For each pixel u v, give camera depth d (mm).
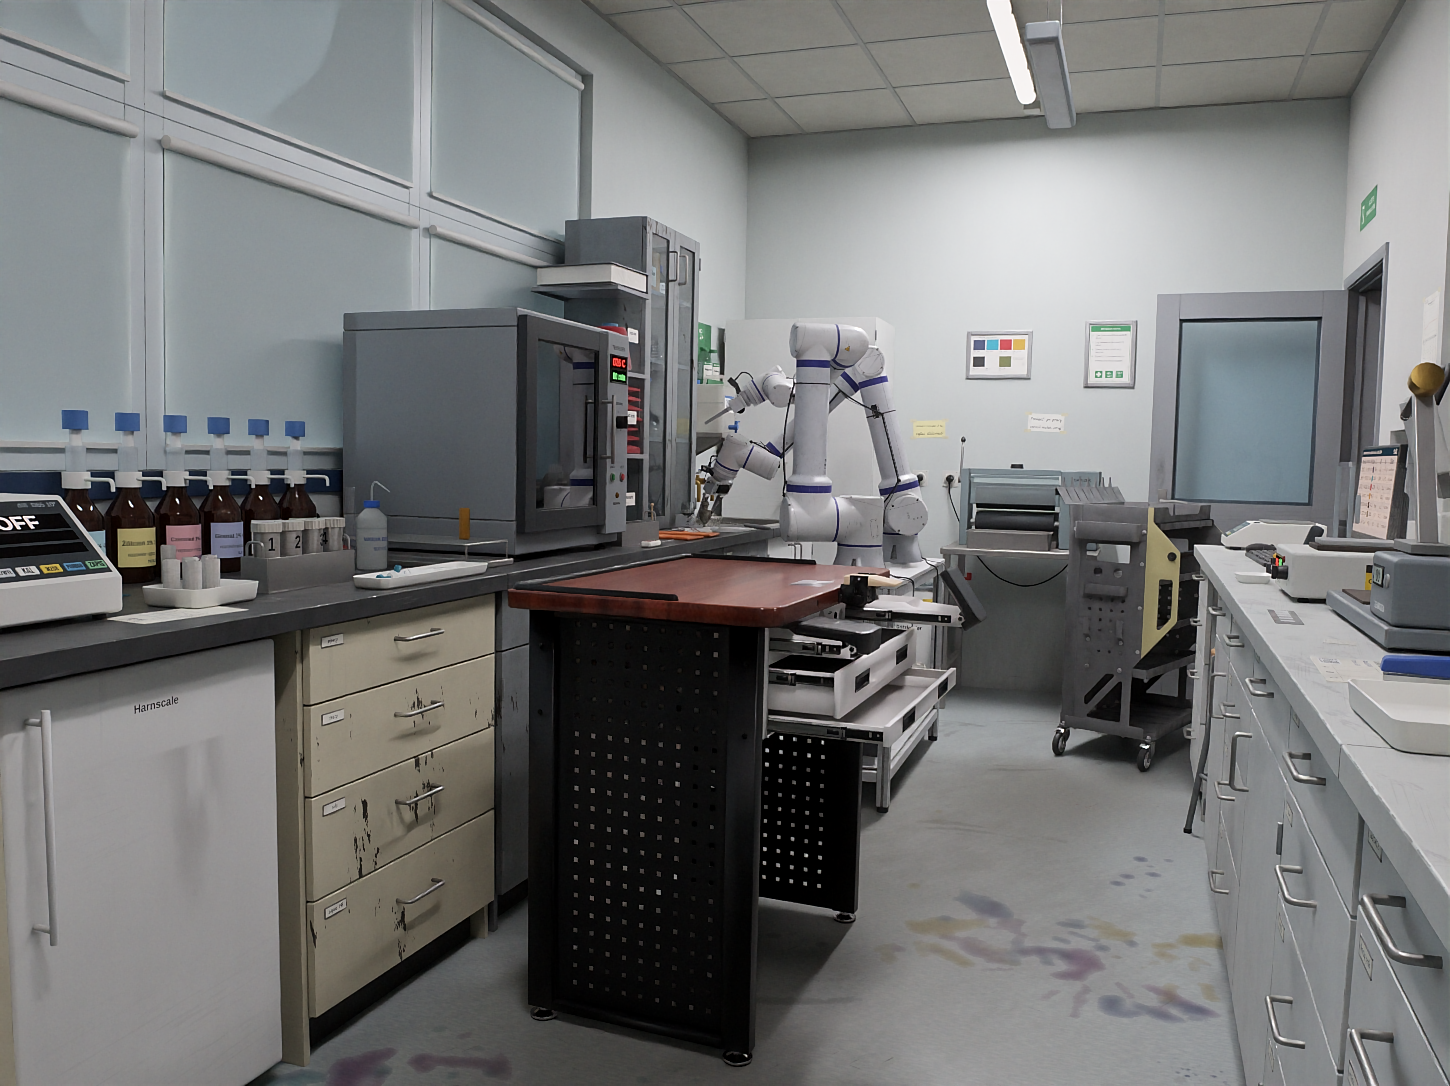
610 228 4226
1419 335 3781
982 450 5939
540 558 3109
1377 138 4593
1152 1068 2215
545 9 4116
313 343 3106
